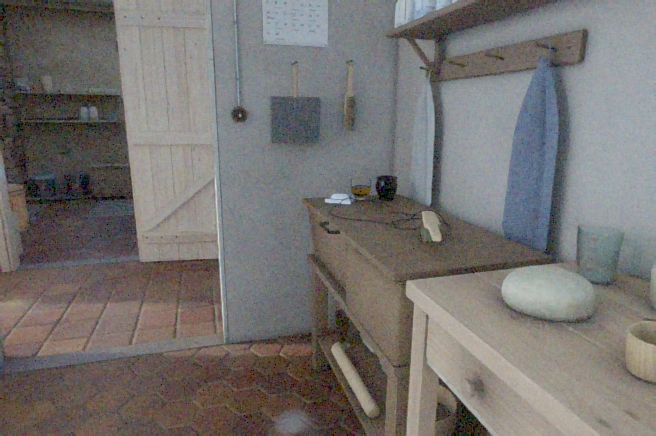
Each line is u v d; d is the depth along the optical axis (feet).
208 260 11.334
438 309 2.697
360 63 6.819
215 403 5.763
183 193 10.795
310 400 5.843
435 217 4.148
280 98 6.259
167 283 9.784
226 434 5.206
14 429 5.254
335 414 5.570
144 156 10.496
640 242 3.247
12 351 6.960
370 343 3.939
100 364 6.631
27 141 18.945
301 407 5.699
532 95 3.897
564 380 1.952
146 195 10.718
